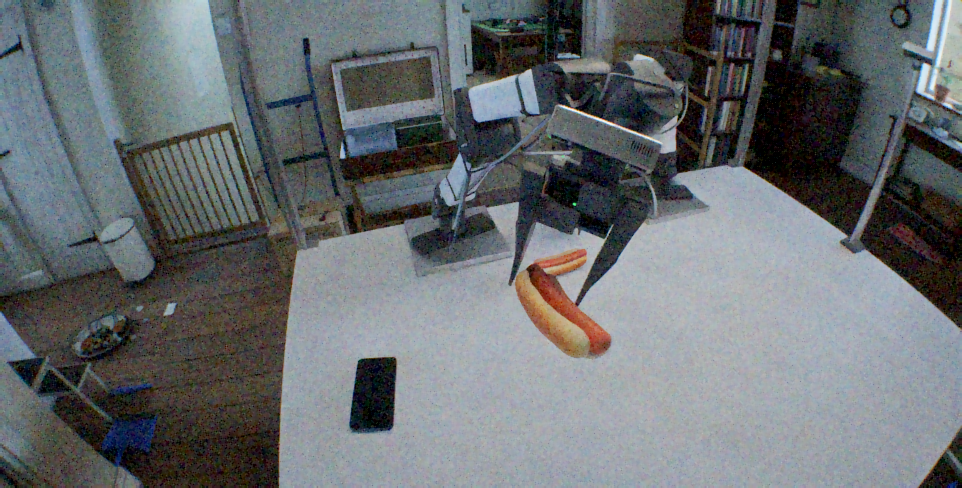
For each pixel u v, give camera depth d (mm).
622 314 776
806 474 460
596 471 520
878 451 453
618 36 2276
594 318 772
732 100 2572
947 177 2008
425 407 621
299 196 2322
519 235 384
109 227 1835
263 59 1838
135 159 2031
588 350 312
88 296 1883
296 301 829
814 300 762
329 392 641
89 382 1365
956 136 1806
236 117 1949
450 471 530
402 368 687
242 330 1724
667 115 341
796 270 849
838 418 524
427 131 2069
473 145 629
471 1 5424
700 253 923
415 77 2113
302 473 515
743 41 2336
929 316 665
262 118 780
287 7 1736
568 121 315
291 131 2098
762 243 944
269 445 1254
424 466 536
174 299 1892
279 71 1901
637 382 644
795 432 523
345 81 2015
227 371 1521
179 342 1638
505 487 508
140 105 2103
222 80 3652
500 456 549
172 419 1289
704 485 481
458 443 568
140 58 2079
